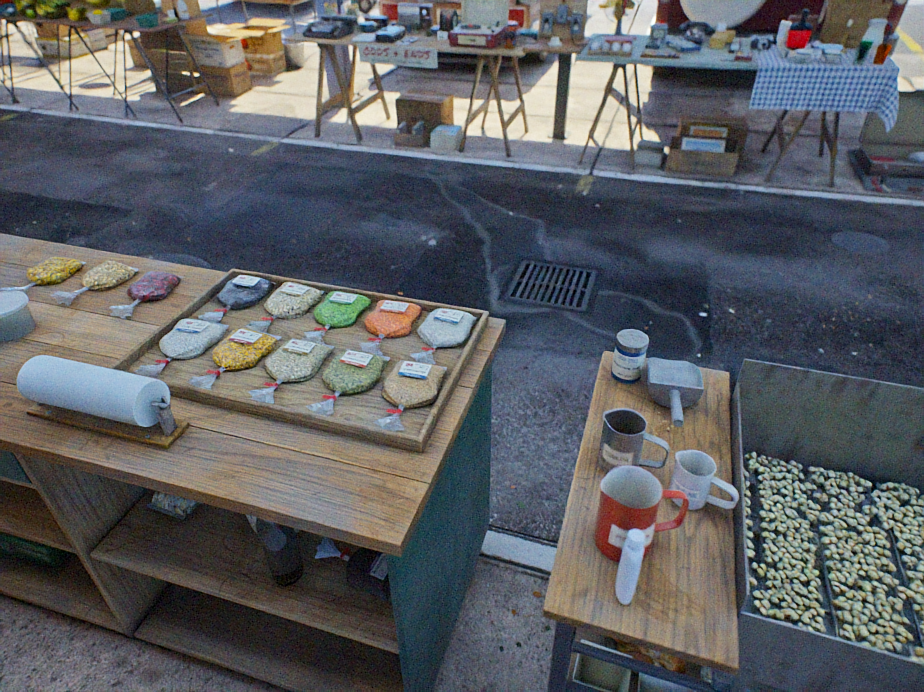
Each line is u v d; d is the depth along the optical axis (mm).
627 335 1341
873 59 3986
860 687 959
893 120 3899
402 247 3726
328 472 1184
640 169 4653
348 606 1414
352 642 1706
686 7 5456
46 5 5516
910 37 7800
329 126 5549
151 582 1787
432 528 1336
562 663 1065
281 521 1127
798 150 4893
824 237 3743
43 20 5460
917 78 6375
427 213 4100
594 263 3541
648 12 9655
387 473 1182
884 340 2925
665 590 980
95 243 3801
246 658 1679
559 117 5156
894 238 3716
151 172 4707
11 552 1933
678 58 4135
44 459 1264
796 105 4027
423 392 1310
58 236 3877
